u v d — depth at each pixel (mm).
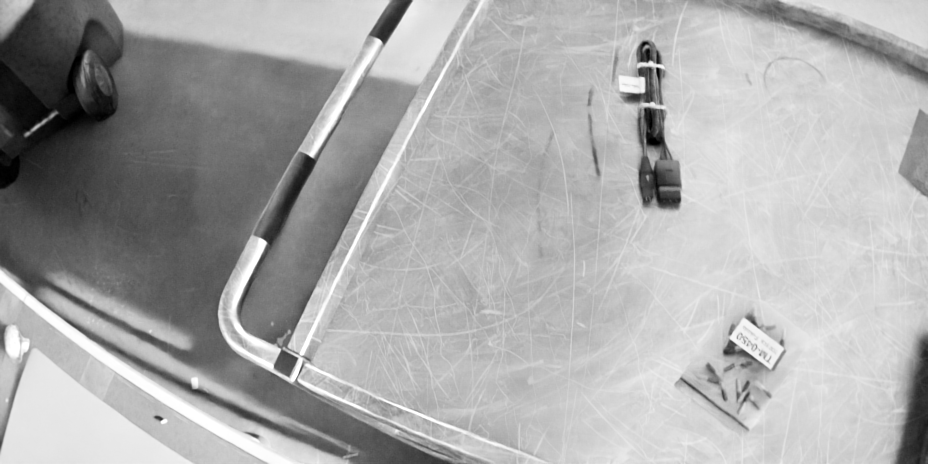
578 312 550
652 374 515
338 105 671
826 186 563
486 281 576
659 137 603
